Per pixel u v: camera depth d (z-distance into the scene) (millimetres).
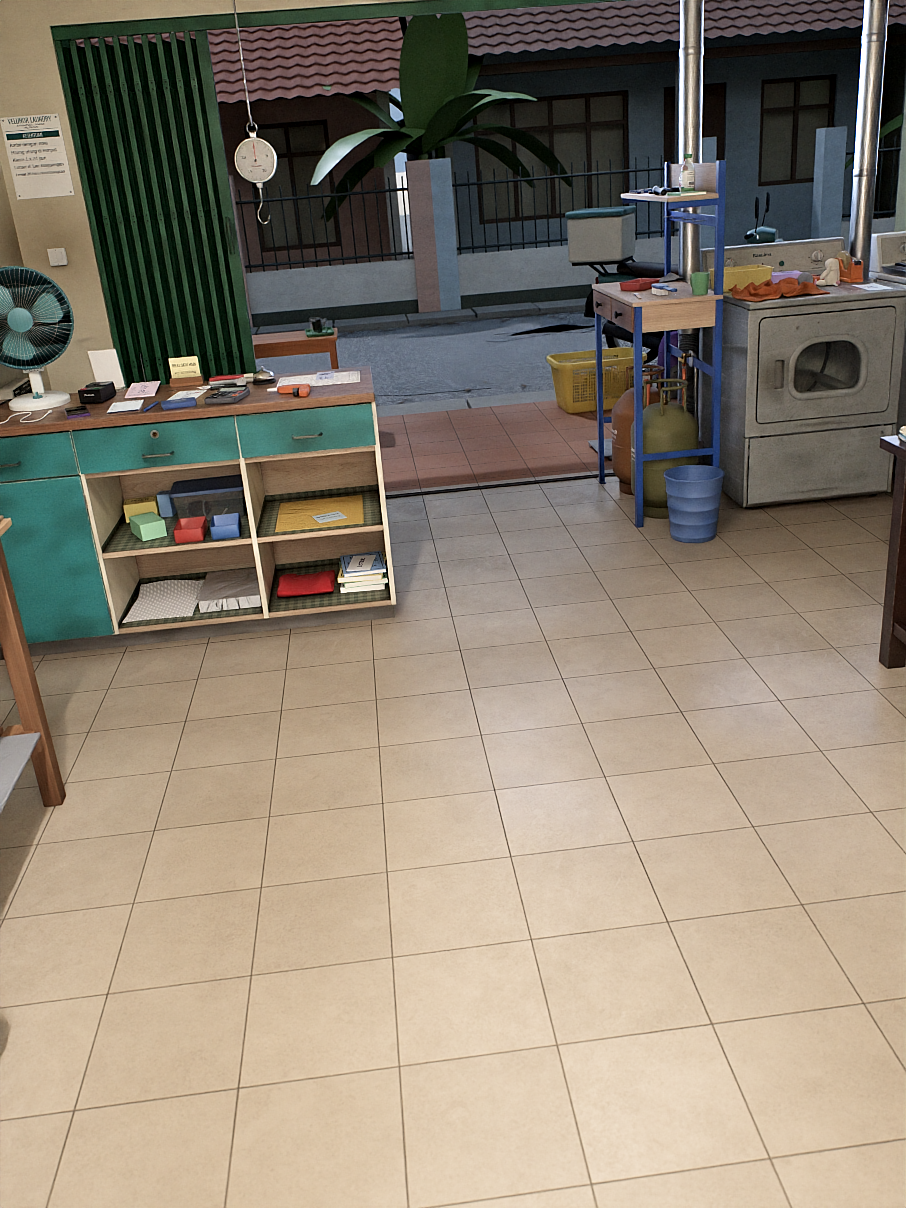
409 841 2646
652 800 2734
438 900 2426
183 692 3516
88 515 3638
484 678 3448
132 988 2234
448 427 6756
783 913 2299
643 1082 1911
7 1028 2153
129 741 3232
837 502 4822
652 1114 1847
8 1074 2040
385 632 3848
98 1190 1788
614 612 3862
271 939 2345
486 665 3535
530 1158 1784
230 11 4491
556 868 2503
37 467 3555
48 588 3718
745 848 2520
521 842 2608
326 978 2218
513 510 5067
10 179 4649
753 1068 1922
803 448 4694
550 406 7100
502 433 6502
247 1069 2007
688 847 2540
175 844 2710
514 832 2649
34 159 4625
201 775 3015
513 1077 1943
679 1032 2013
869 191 4879
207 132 4748
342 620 3952
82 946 2370
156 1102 1951
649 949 2227
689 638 3612
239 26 4534
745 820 2624
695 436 4669
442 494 5399
